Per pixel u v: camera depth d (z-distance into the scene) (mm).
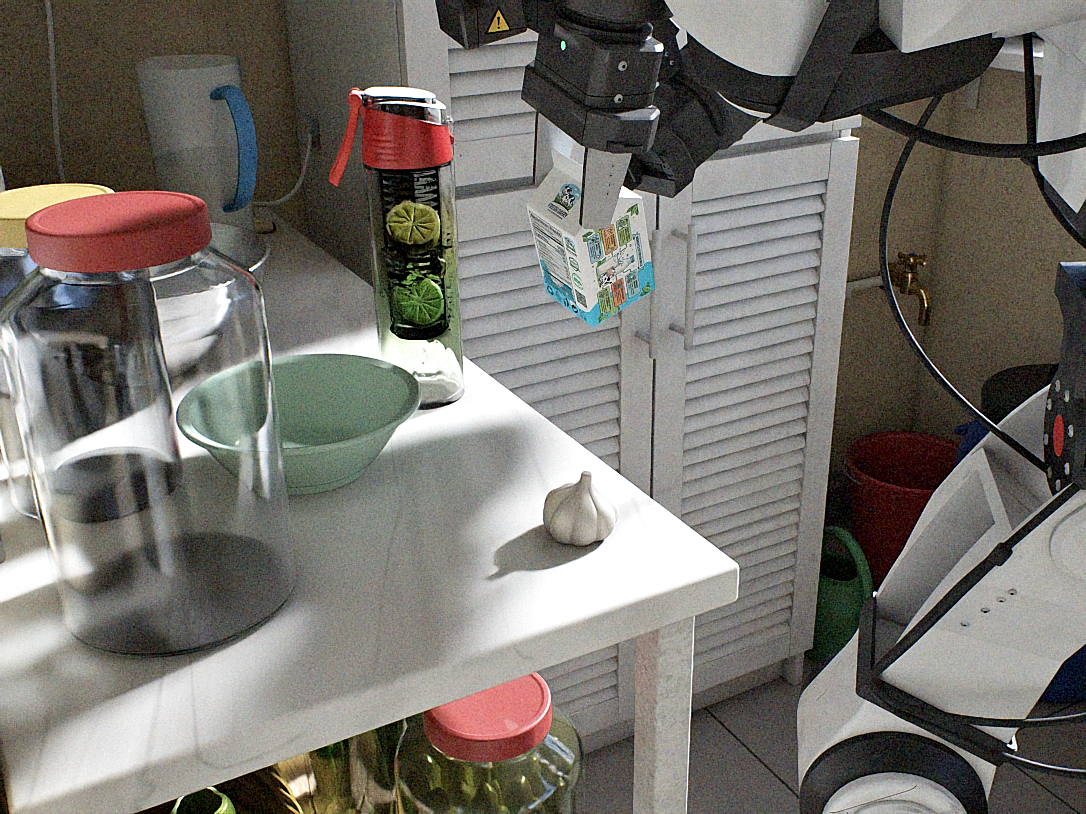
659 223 1503
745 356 1667
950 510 929
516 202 1393
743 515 1781
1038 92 2075
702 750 1869
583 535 783
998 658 870
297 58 1588
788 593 1890
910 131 551
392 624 715
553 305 1482
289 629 713
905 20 459
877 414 2465
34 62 1472
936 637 872
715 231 1567
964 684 885
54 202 790
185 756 617
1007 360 2266
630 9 716
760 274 1619
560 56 765
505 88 1336
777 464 1773
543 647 711
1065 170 733
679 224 1519
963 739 865
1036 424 915
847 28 464
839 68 477
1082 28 661
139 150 1570
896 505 2173
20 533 823
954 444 2314
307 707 646
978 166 2226
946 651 875
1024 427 917
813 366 1729
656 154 909
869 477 2185
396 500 856
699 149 942
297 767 1169
